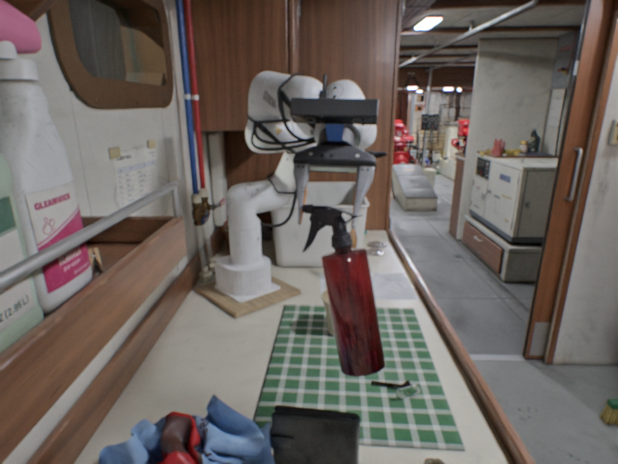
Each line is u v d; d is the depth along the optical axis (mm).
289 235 1238
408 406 684
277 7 1075
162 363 808
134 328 803
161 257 506
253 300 1038
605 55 1830
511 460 582
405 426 641
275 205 1055
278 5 1074
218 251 1429
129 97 764
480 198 3892
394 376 760
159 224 585
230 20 1088
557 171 2024
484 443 612
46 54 540
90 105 637
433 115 6424
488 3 2373
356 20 1434
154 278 484
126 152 765
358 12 1427
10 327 297
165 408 688
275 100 775
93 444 615
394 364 795
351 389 726
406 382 733
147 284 464
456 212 4423
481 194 3791
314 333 905
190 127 1048
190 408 687
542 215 3203
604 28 1813
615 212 2022
